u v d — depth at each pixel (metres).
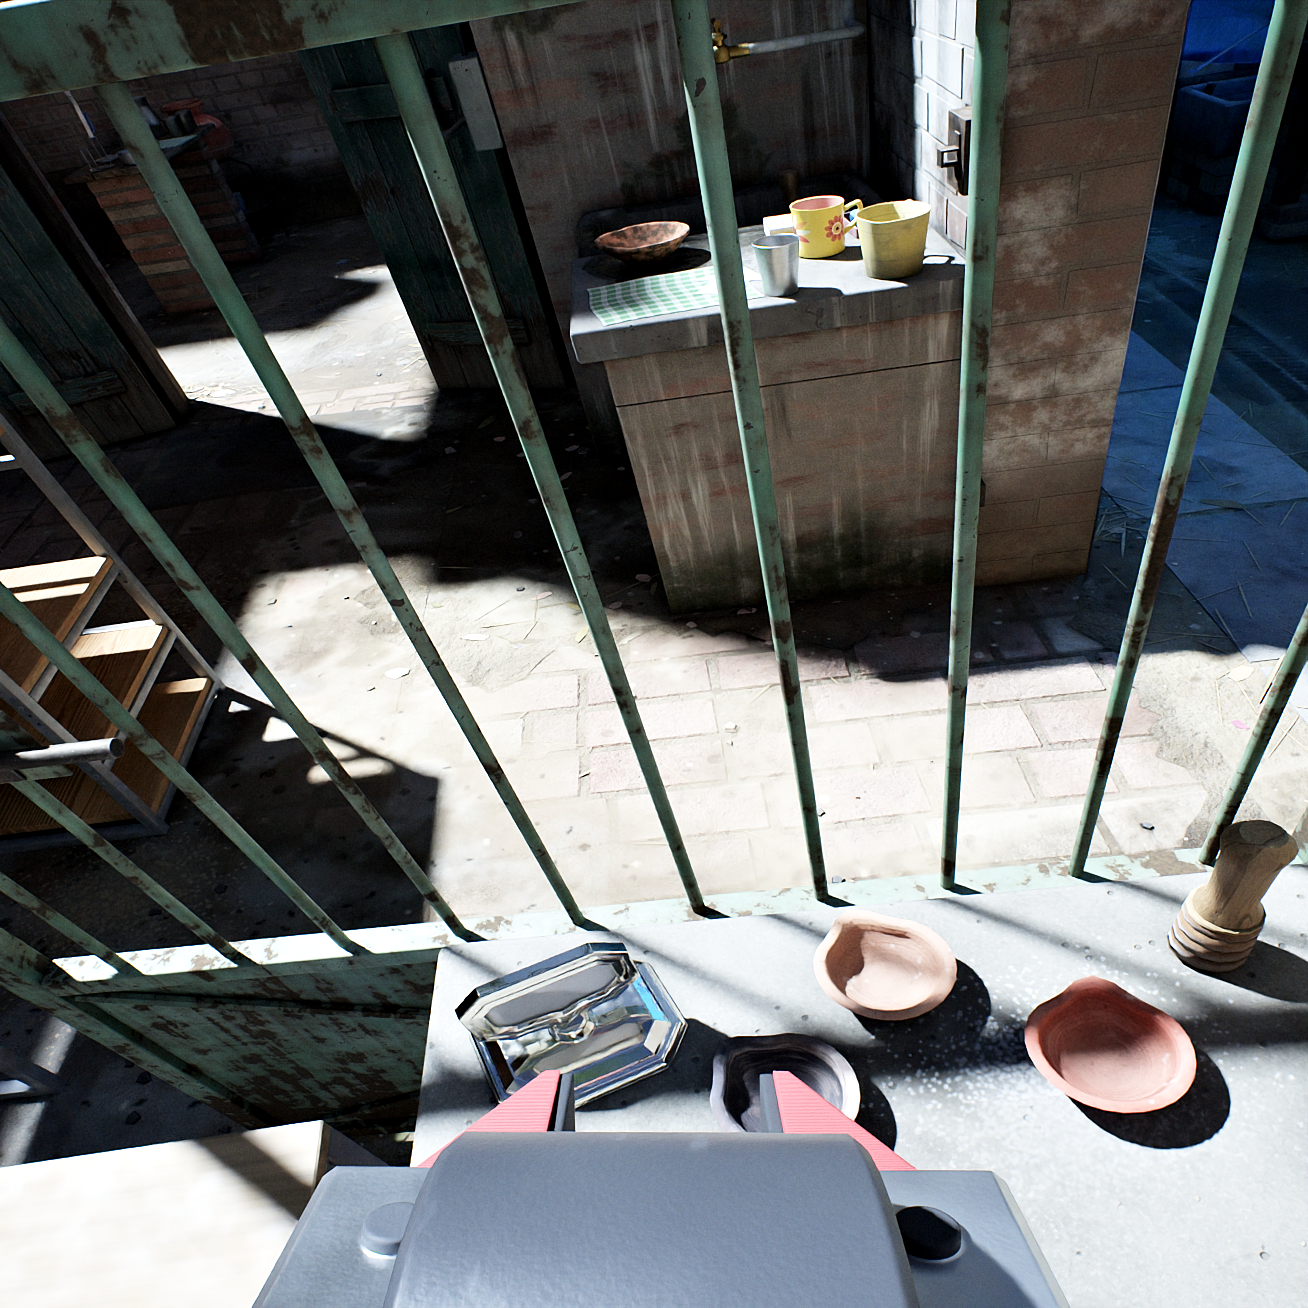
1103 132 1.433
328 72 2.648
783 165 2.214
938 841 1.616
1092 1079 0.527
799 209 1.772
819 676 1.978
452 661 2.189
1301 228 3.362
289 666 2.265
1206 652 1.870
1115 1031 0.541
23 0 0.341
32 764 0.631
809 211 1.711
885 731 1.828
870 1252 0.071
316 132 5.370
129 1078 1.485
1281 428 2.455
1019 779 1.694
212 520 2.911
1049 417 1.804
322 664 2.253
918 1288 0.089
